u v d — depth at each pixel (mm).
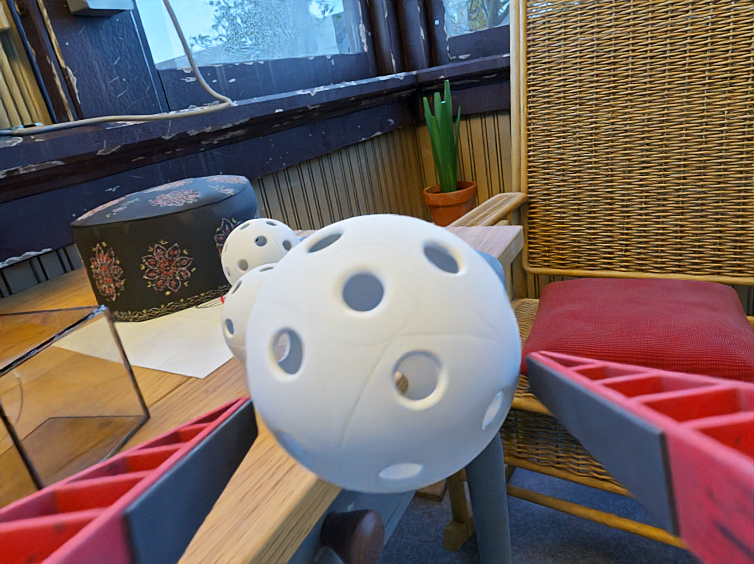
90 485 81
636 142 997
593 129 1036
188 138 823
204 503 93
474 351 108
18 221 638
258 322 119
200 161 875
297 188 1127
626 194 1024
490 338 112
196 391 332
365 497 344
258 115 933
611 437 82
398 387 307
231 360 364
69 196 690
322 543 301
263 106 943
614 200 1038
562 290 931
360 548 282
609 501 1085
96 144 677
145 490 76
